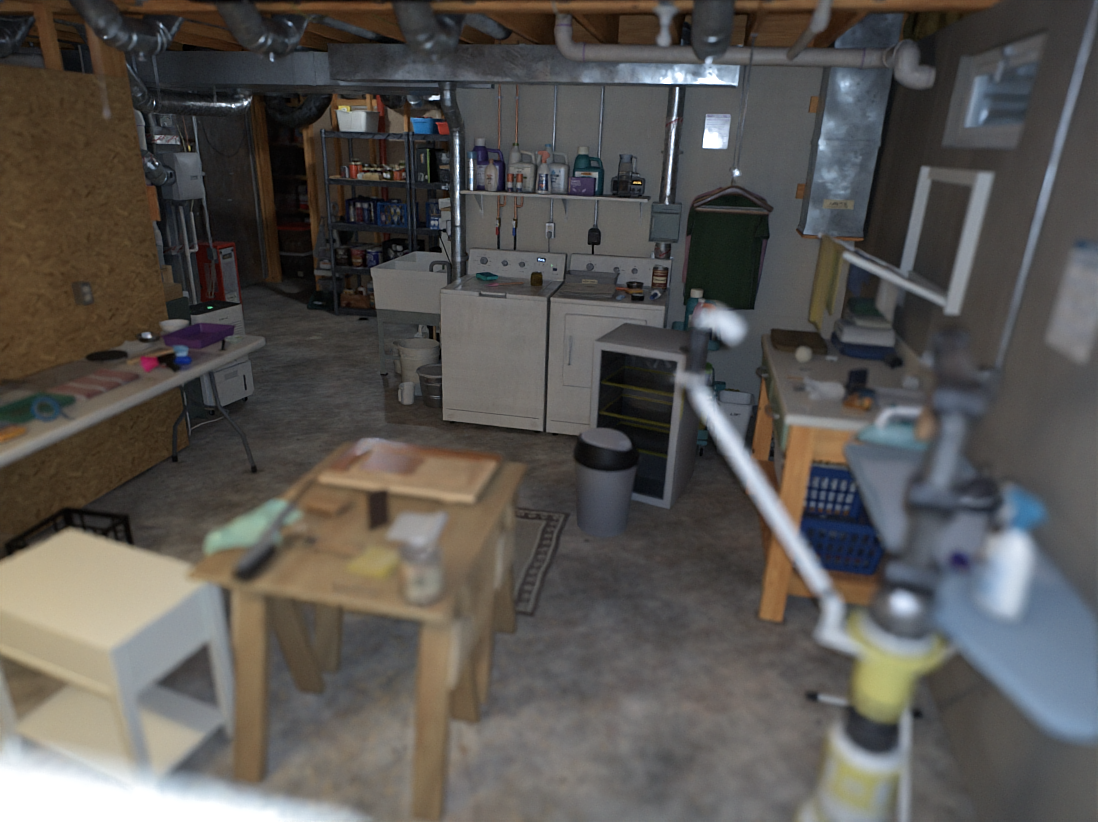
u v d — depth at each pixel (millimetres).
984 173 2443
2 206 2976
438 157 6919
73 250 3338
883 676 1425
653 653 2665
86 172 3363
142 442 3898
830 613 1466
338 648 2512
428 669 1926
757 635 2781
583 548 3336
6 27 3660
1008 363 2176
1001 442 2166
